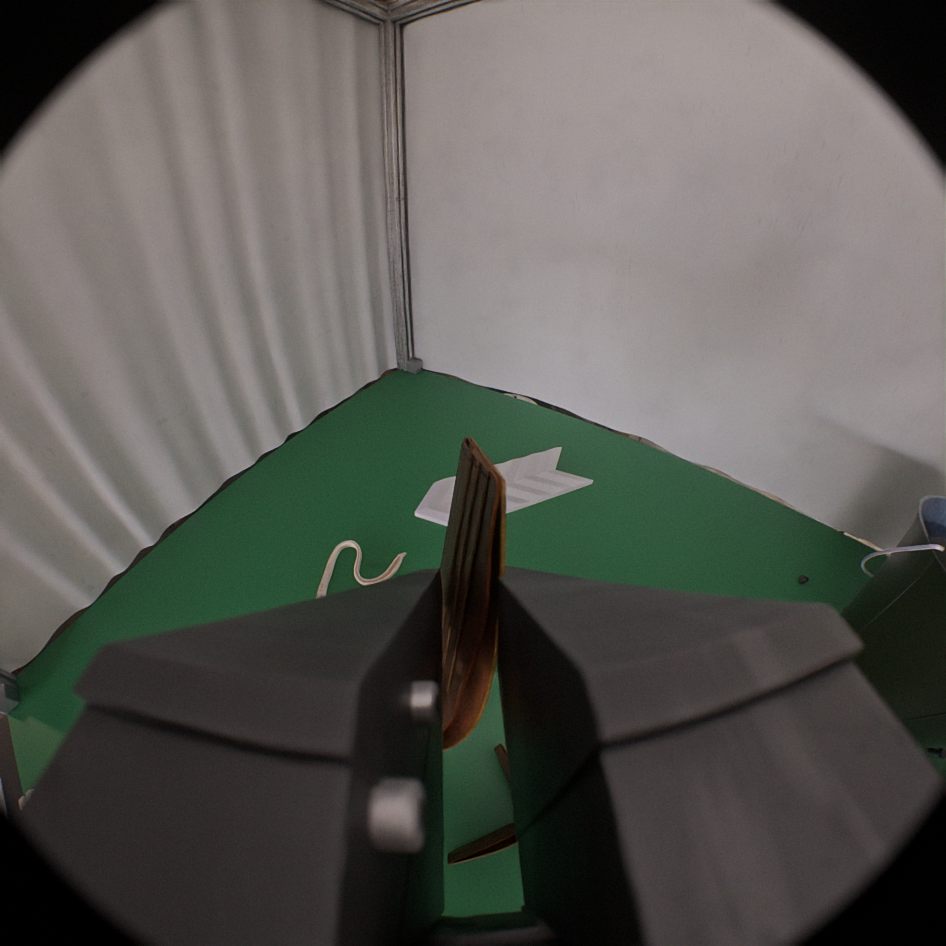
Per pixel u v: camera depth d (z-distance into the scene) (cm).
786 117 24.4
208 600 42.5
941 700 16.8
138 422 40.6
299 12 26.9
